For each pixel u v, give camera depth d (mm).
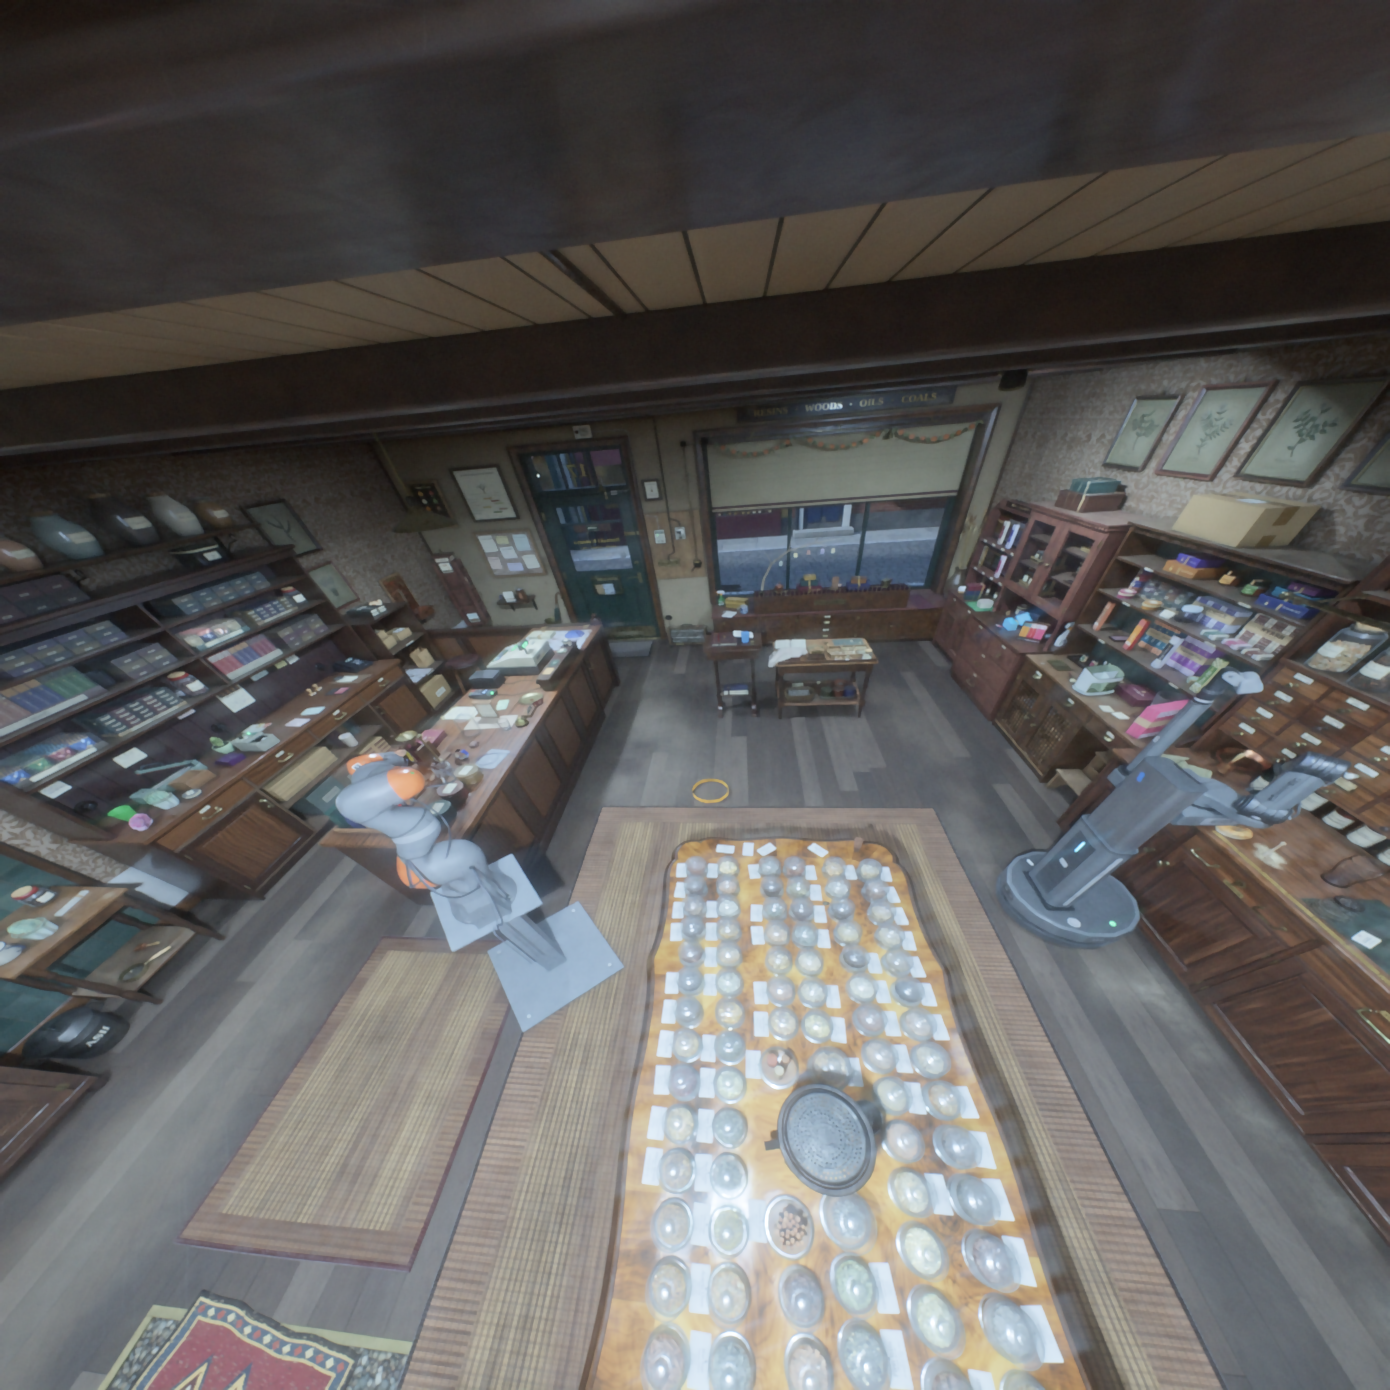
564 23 85
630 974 2283
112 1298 1522
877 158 140
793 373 903
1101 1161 1606
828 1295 1016
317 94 95
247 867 2767
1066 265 724
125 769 2553
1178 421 2499
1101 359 1497
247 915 2767
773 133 123
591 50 90
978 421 3899
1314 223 653
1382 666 1547
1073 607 2994
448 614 5417
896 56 99
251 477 3299
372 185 129
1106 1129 1677
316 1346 1402
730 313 791
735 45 92
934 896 2511
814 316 787
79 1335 1462
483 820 2353
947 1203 1117
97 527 2500
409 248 173
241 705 3148
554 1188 1657
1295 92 126
